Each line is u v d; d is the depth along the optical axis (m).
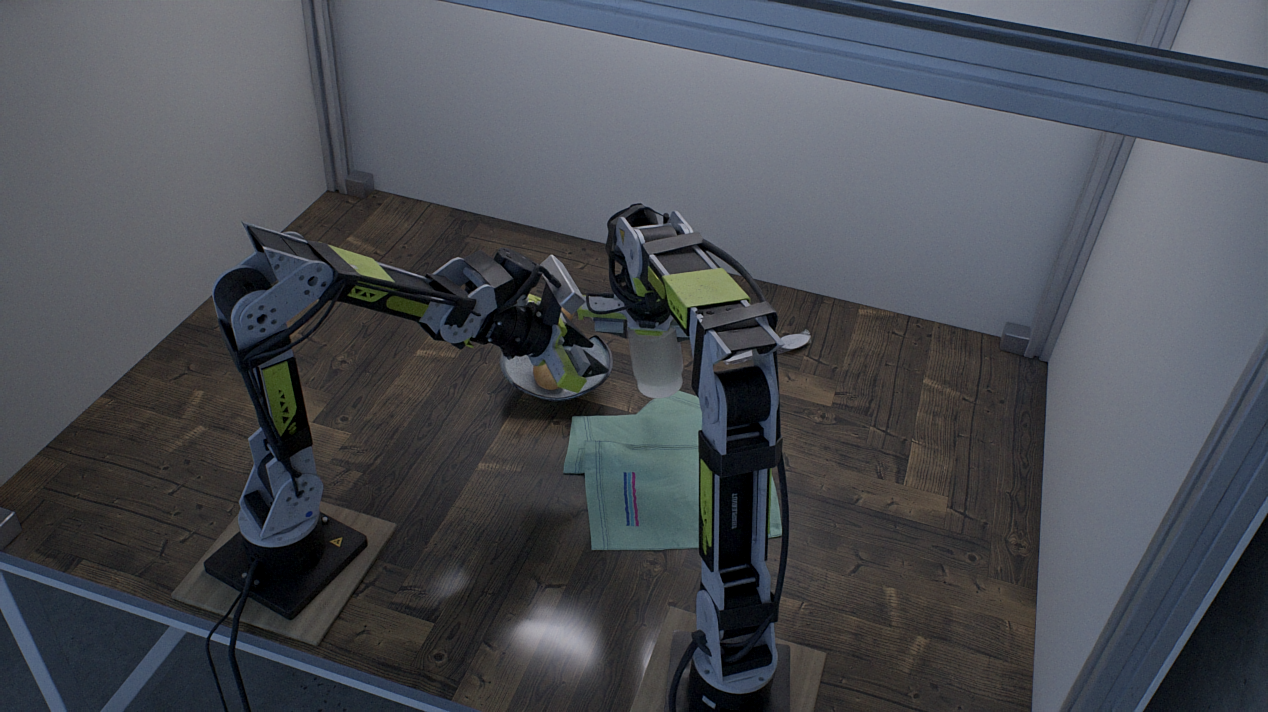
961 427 1.670
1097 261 1.600
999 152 1.662
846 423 1.659
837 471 1.578
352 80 1.948
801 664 1.308
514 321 1.358
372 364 1.690
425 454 1.548
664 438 1.591
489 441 1.577
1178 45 1.420
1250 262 0.913
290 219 1.969
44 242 1.416
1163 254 1.216
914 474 1.584
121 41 1.460
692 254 1.208
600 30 0.695
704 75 1.735
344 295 1.160
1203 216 1.093
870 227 1.806
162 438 1.537
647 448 1.575
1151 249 1.280
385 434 1.573
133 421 1.559
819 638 1.349
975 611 1.398
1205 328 0.991
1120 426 1.212
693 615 1.353
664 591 1.389
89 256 1.501
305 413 1.223
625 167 1.882
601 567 1.412
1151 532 0.997
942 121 1.660
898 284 1.854
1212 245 1.036
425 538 1.429
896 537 1.487
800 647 1.327
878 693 1.294
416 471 1.521
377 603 1.345
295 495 1.280
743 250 1.909
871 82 0.661
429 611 1.341
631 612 1.360
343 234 1.958
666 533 1.462
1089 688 0.918
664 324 1.384
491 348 1.739
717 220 1.889
